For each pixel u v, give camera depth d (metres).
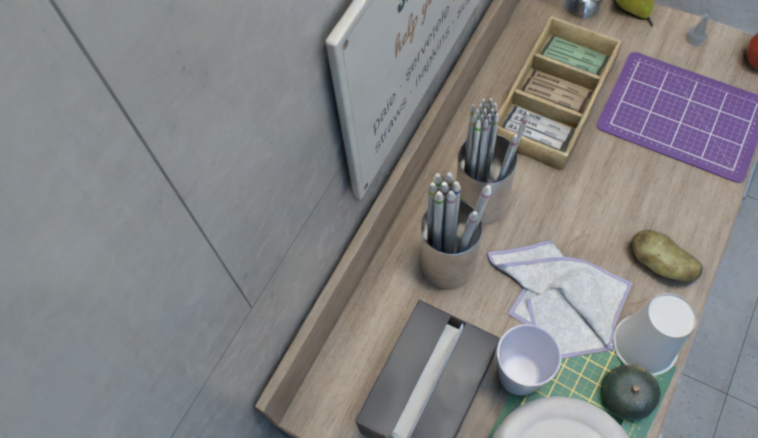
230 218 0.628
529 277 1.051
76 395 0.518
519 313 1.033
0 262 0.392
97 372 0.532
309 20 0.610
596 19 1.266
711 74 1.202
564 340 1.008
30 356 0.451
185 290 0.607
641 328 0.927
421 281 1.066
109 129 0.430
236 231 0.650
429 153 1.138
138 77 0.435
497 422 0.967
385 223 1.064
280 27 0.569
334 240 0.933
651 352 0.936
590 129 1.167
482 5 1.137
